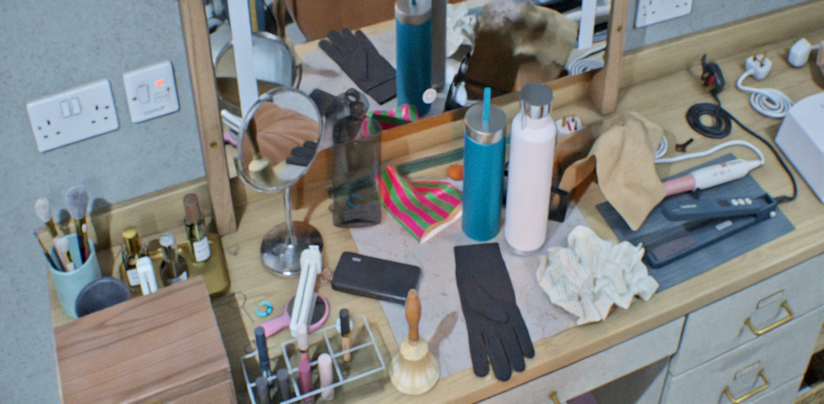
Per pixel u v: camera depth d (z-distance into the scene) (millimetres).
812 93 1911
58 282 1480
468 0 1589
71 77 1449
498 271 1575
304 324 1489
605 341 1494
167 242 1507
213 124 1515
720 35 1952
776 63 1985
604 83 1818
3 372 1723
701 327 1605
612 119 1740
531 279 1571
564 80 1845
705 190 1708
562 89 1857
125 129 1543
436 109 1696
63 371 1287
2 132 1449
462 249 1613
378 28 1550
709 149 1791
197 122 1559
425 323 1512
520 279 1572
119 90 1498
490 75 1701
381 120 1661
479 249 1612
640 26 1862
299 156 1515
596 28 1737
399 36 1575
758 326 1694
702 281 1559
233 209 1631
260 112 1439
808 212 1666
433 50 1619
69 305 1507
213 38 1438
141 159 1589
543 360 1458
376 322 1517
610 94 1836
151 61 1493
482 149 1513
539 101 1438
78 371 1287
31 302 1660
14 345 1698
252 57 1485
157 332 1336
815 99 1751
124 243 1647
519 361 1448
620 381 1871
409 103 1664
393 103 1650
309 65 1537
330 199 1714
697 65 1976
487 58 1676
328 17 1500
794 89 1921
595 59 1781
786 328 1749
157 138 1578
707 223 1650
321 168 1730
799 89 1921
